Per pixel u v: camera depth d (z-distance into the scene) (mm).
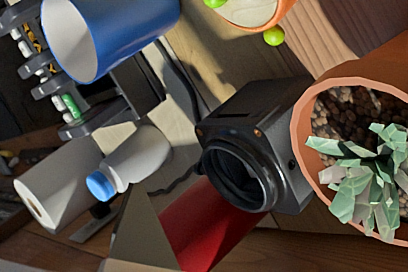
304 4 395
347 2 364
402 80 244
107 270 126
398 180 257
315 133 321
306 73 432
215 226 490
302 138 319
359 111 280
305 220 541
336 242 517
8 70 2655
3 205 1552
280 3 320
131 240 146
